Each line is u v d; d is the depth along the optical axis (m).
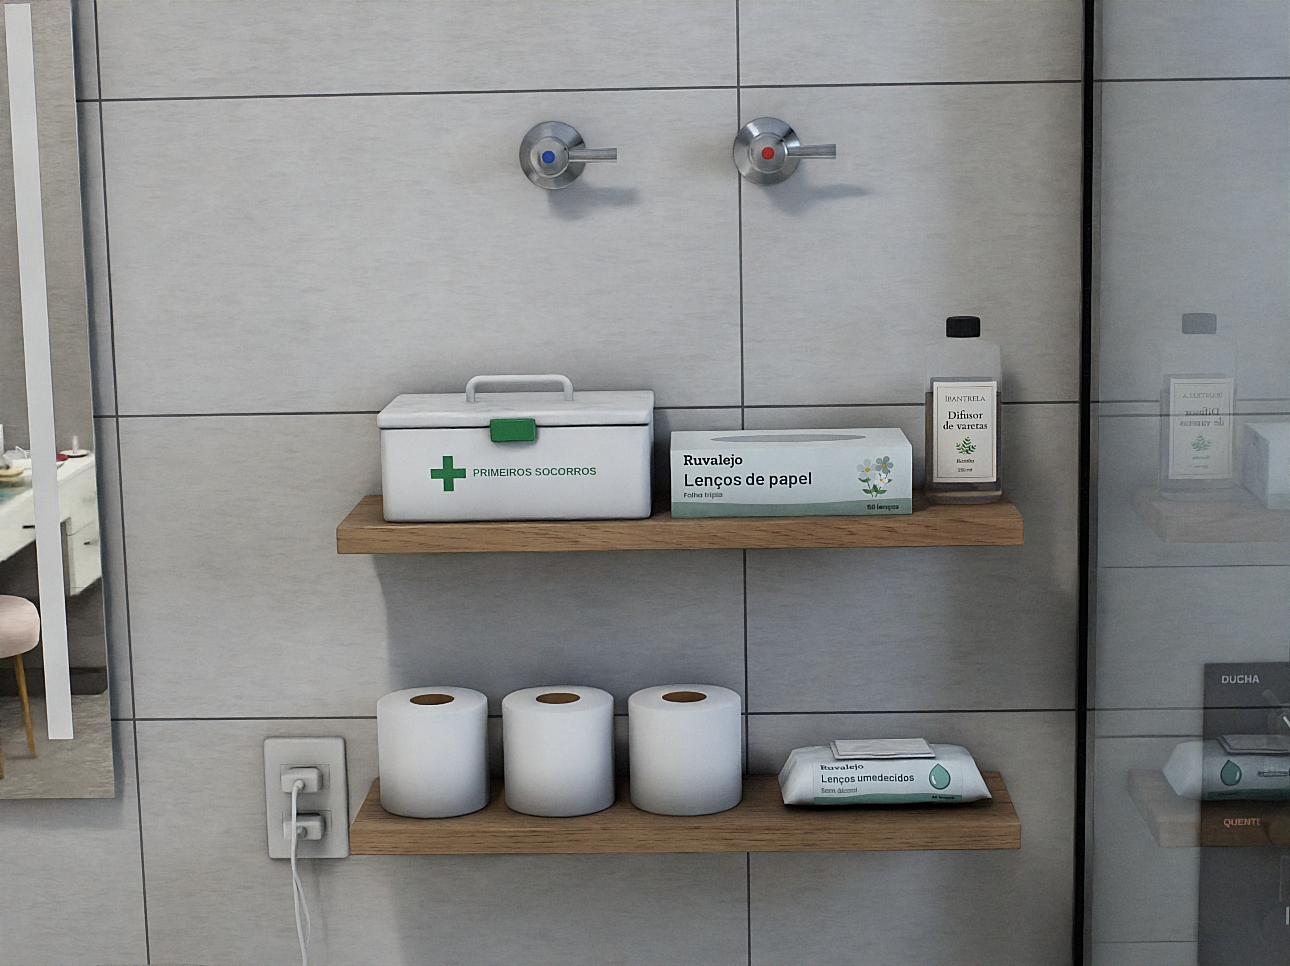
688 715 2.153
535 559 2.275
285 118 2.213
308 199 2.225
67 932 2.351
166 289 2.243
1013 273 2.217
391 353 2.246
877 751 2.182
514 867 2.326
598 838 2.143
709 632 2.282
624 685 2.293
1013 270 2.216
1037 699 2.283
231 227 2.231
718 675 2.288
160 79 2.211
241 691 2.305
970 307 2.223
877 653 2.280
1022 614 2.270
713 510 2.114
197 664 2.302
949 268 2.218
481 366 2.246
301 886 2.253
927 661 2.280
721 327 2.233
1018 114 2.193
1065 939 2.322
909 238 2.214
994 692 2.283
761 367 2.238
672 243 2.222
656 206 2.216
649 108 2.202
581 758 2.168
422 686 2.299
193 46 2.205
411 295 2.237
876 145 2.201
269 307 2.243
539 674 2.293
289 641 2.295
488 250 2.228
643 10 2.187
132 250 2.238
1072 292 2.218
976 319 2.136
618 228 2.221
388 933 2.341
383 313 2.240
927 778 2.158
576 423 2.092
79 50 2.208
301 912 2.340
